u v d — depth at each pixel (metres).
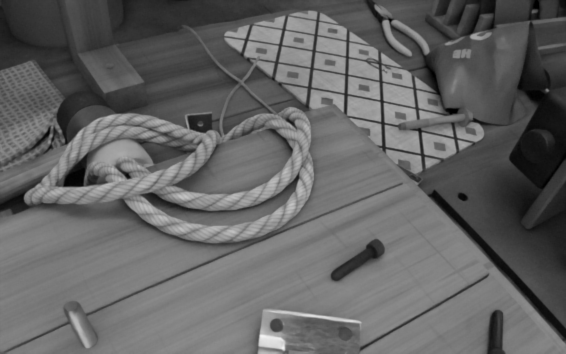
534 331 0.255
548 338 0.254
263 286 0.245
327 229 0.270
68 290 0.228
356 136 0.316
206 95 0.446
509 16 0.542
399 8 0.605
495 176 0.433
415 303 0.253
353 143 0.312
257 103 0.450
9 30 1.515
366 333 0.239
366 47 0.527
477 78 0.468
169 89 0.445
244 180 0.280
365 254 0.255
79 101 0.351
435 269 0.266
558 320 0.358
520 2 0.539
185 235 0.247
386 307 0.249
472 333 0.248
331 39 0.526
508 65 0.455
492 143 0.473
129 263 0.241
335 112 0.356
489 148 0.468
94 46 0.424
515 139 0.484
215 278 0.243
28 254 0.235
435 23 0.585
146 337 0.222
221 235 0.247
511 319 0.257
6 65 1.409
